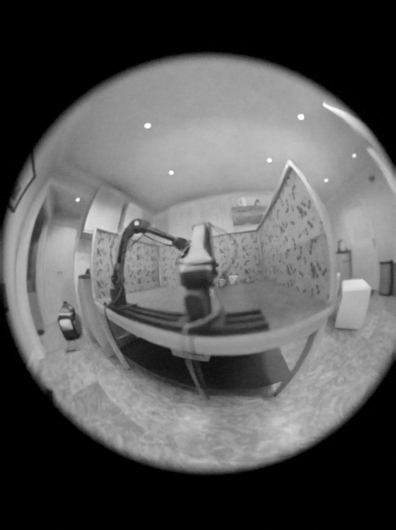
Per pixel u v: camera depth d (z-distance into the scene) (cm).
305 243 32.4
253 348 19.9
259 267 112.0
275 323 21.5
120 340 63.4
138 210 152.1
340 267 80.4
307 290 32.1
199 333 23.4
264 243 96.5
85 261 68.4
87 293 43.3
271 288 61.5
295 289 43.8
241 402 17.0
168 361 49.8
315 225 22.7
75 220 69.7
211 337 21.6
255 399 16.2
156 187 142.8
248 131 40.0
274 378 21.9
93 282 43.7
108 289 58.5
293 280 46.5
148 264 117.8
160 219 233.0
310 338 17.0
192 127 38.9
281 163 81.4
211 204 173.1
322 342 31.8
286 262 54.8
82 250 62.2
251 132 40.5
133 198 148.5
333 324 38.3
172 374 36.6
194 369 44.0
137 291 94.0
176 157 88.1
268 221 74.4
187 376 36.6
